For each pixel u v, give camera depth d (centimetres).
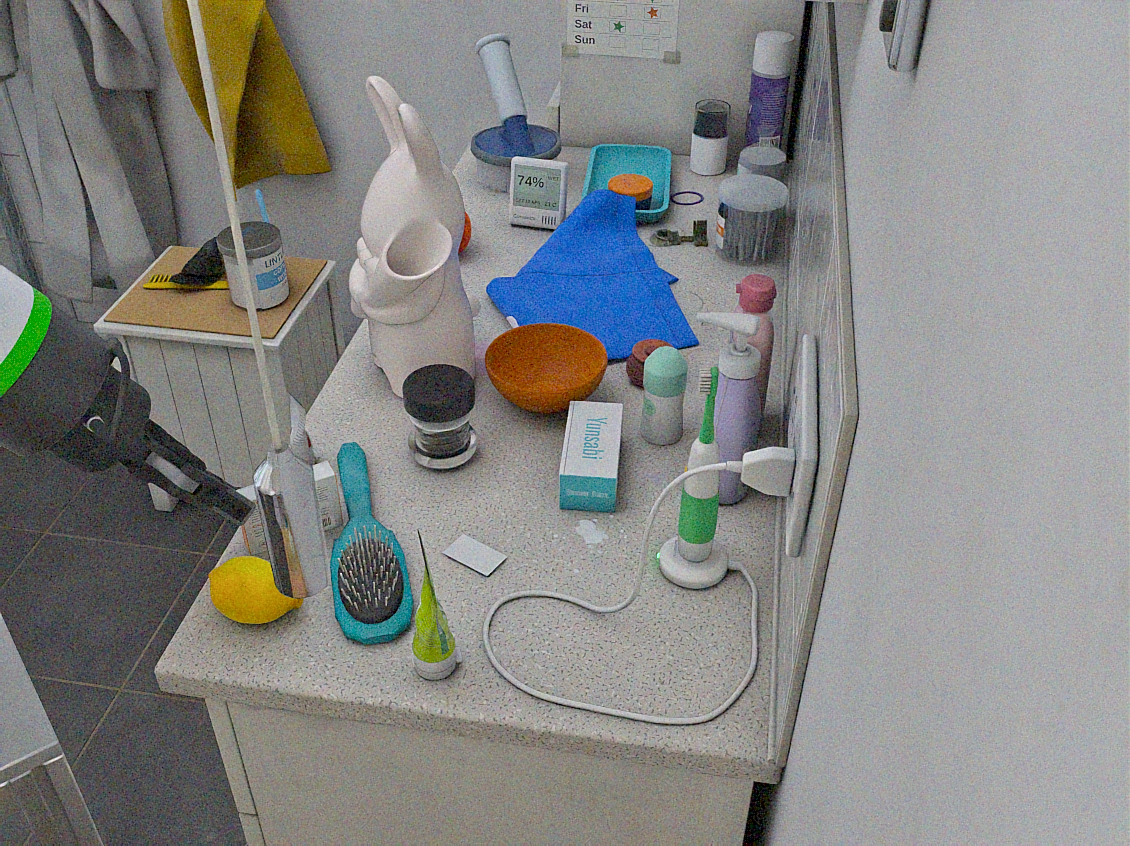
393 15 200.7
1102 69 24.2
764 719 80.5
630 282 128.5
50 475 232.9
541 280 126.9
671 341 119.4
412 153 96.5
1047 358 25.9
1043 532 24.8
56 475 232.9
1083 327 23.6
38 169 233.7
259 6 191.5
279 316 197.9
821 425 69.9
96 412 77.6
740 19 147.0
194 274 204.4
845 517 59.9
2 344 71.1
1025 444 27.0
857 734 47.7
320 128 216.7
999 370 30.3
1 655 88.4
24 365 72.3
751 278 99.4
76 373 75.1
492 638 86.4
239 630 86.9
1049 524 24.4
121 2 197.5
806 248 103.7
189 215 234.0
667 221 142.6
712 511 87.7
